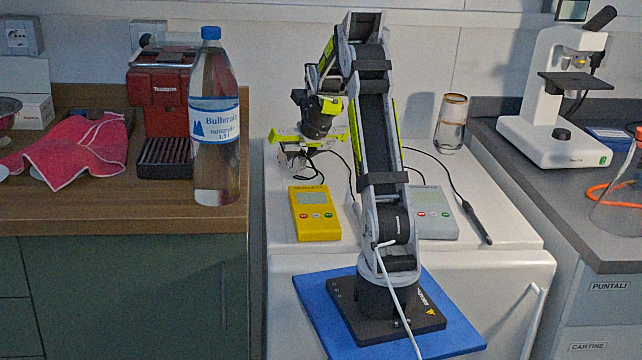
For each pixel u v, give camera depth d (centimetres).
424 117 157.7
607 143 139.7
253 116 152.2
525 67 153.9
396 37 146.3
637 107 161.5
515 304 109.4
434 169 138.0
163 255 105.6
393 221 79.3
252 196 163.5
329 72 110.0
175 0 135.7
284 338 107.2
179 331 114.4
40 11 132.2
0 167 109.0
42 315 109.0
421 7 143.4
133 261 105.5
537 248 111.7
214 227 100.5
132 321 112.0
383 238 79.2
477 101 155.4
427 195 118.2
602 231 106.0
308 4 140.1
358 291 84.0
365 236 81.9
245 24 140.7
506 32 148.8
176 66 101.5
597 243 102.2
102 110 134.9
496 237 111.6
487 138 144.8
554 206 113.8
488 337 112.7
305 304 86.2
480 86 155.1
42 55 139.0
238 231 101.4
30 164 114.0
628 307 108.8
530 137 133.4
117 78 143.6
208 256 106.8
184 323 113.6
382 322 81.1
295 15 138.8
